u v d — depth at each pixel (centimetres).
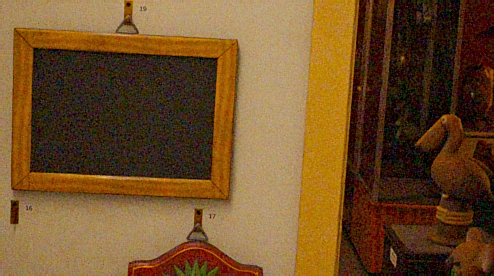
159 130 156.2
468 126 651.9
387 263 444.2
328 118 157.2
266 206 160.9
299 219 160.1
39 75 153.8
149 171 157.3
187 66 154.6
